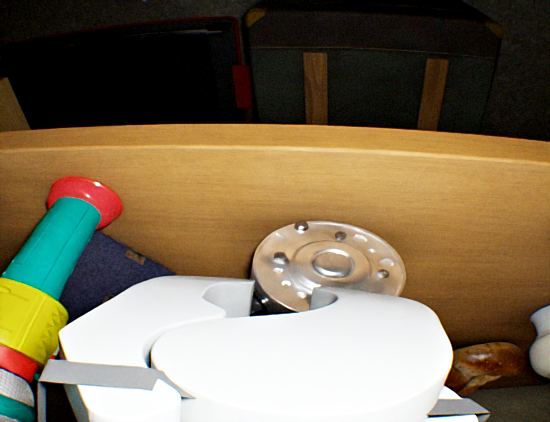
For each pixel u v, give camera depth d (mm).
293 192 281
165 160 268
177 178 281
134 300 87
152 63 955
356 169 258
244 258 352
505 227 288
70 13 933
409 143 251
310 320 85
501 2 799
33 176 293
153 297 91
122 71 978
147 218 321
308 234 289
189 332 71
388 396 50
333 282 256
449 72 636
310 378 56
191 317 80
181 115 1089
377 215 292
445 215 284
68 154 270
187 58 938
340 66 657
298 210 296
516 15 820
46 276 234
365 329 81
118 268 338
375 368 60
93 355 55
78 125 1141
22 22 950
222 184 281
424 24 568
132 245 355
